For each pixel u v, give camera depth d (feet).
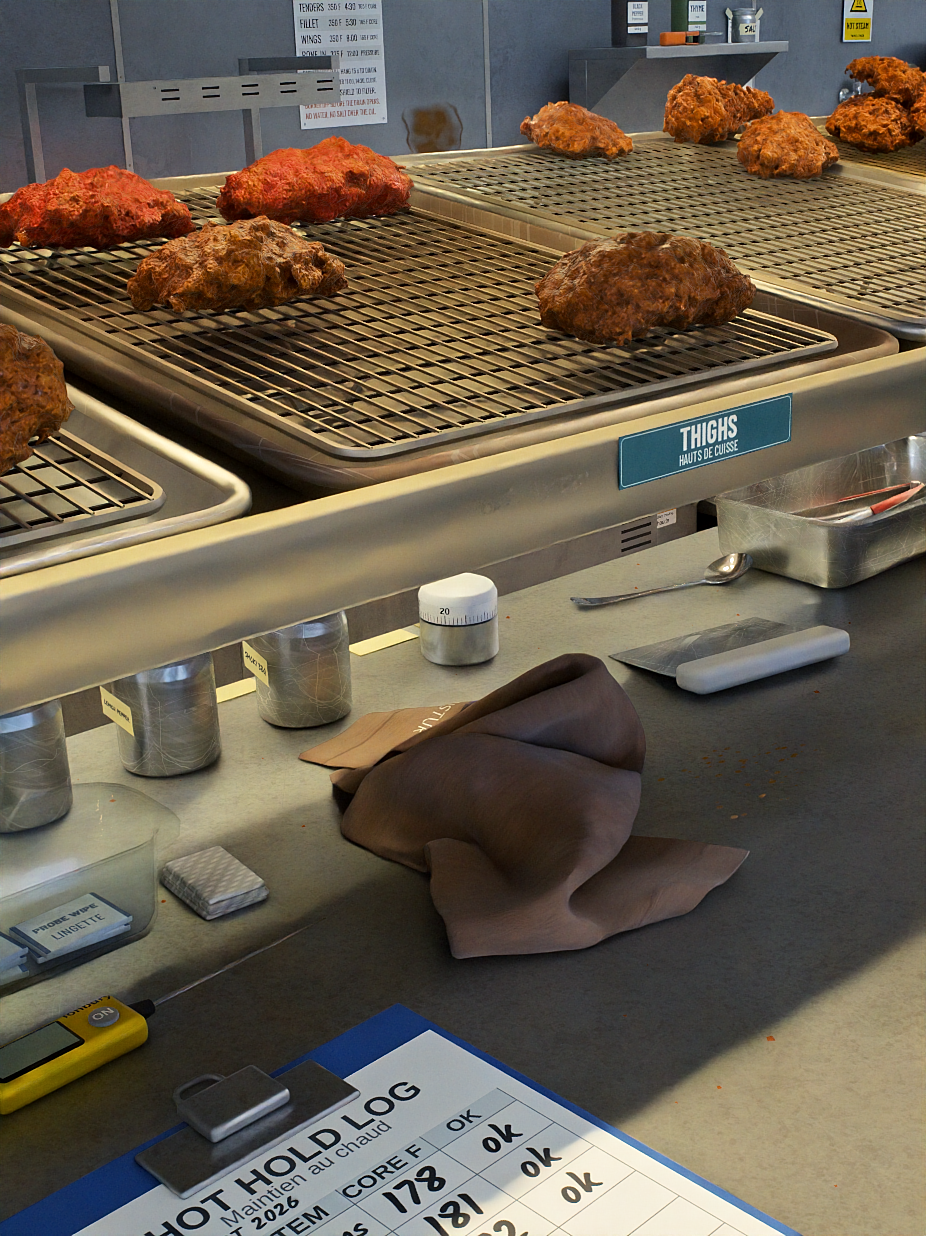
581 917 2.867
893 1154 2.280
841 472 5.207
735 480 2.078
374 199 2.871
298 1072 2.469
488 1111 2.383
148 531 1.568
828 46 17.586
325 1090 2.424
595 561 13.207
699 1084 2.451
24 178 11.923
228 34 12.750
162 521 1.584
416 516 1.724
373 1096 2.427
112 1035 2.544
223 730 3.791
